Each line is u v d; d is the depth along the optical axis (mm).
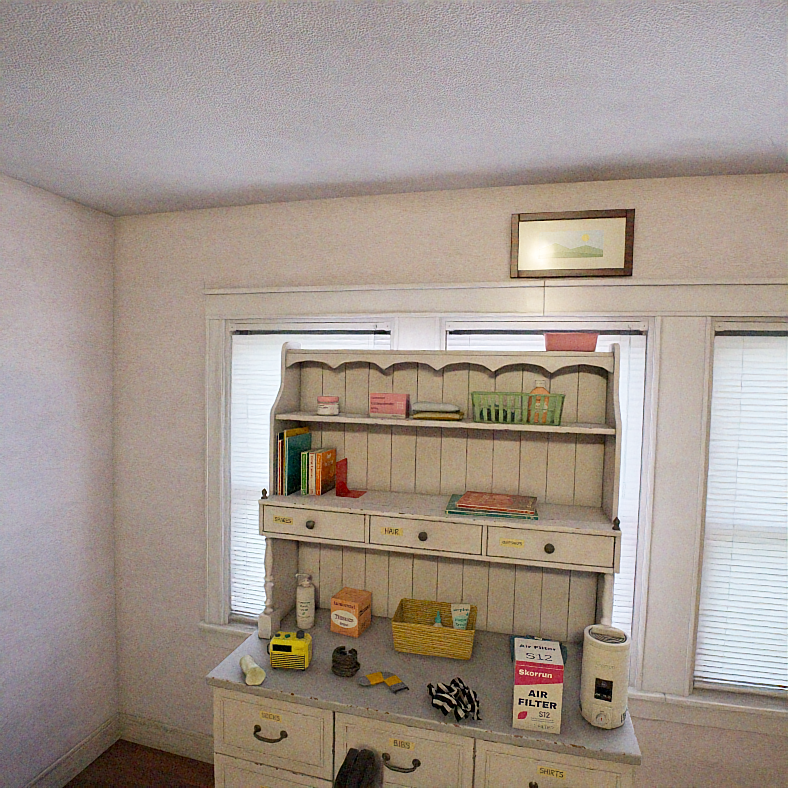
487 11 999
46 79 1247
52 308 2105
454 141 1583
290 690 1505
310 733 1495
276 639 1614
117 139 1591
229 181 1950
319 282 2151
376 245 2083
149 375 2384
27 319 1996
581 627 1809
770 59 1098
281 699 1497
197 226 2293
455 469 1907
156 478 2393
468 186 1958
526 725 1348
